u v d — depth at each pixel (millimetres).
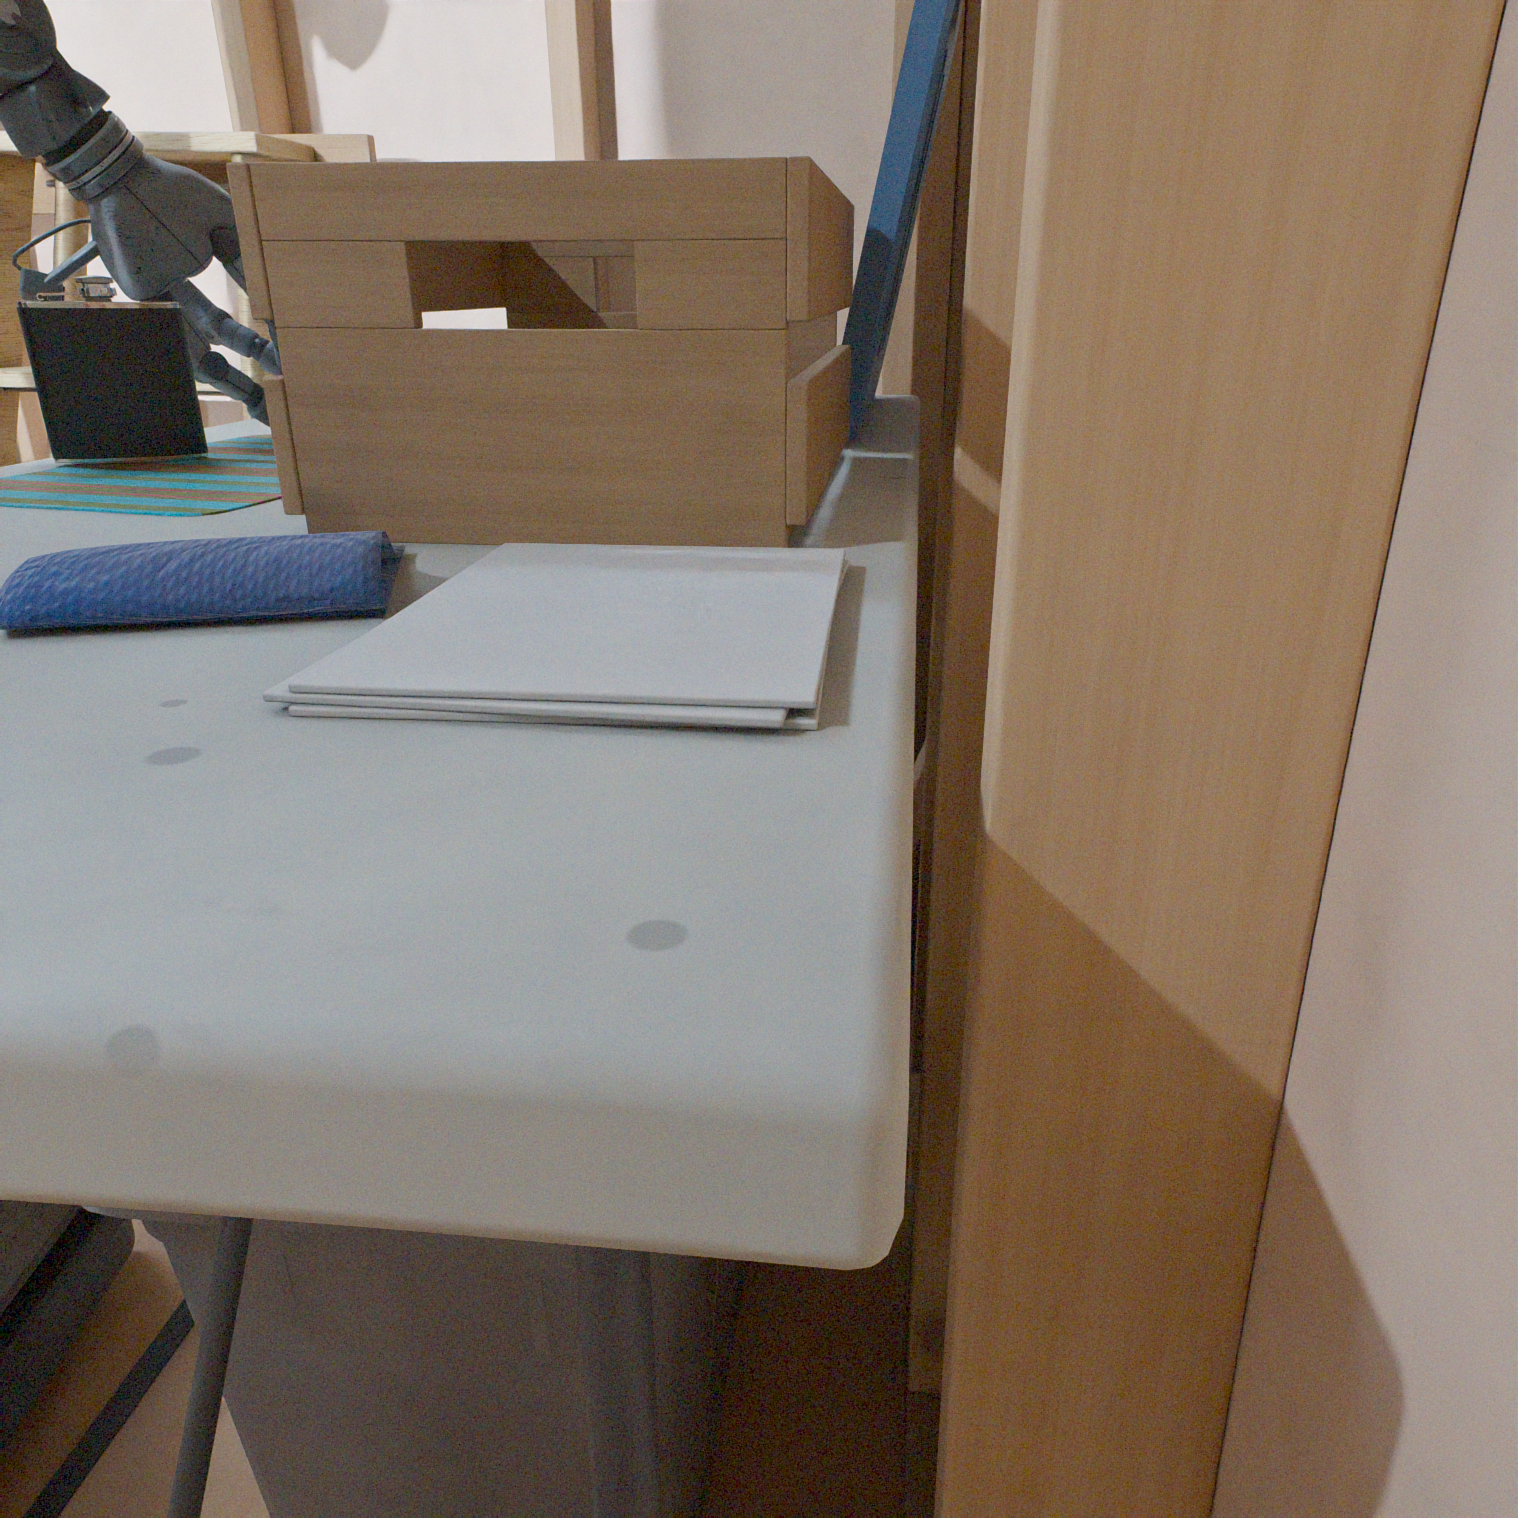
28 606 411
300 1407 739
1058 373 273
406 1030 196
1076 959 328
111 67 1568
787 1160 188
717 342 513
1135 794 308
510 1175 197
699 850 256
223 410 1716
